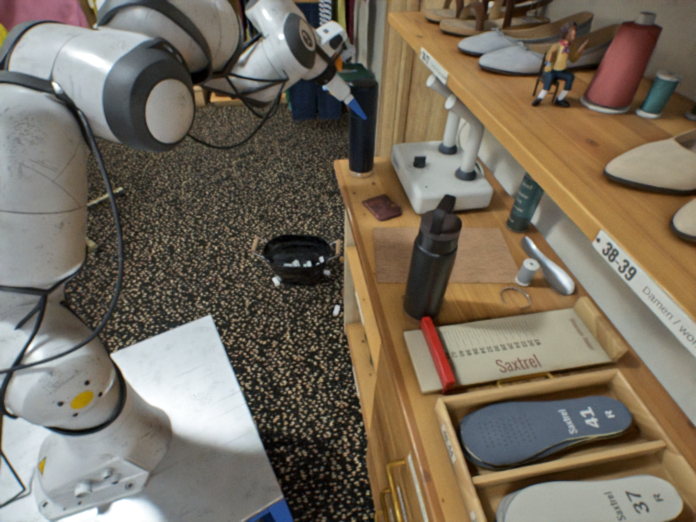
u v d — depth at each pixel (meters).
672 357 0.652
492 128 0.509
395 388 0.651
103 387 0.450
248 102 0.761
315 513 1.280
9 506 0.639
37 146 0.359
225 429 0.735
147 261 2.105
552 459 0.558
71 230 0.415
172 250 2.170
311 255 2.056
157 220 2.357
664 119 0.510
